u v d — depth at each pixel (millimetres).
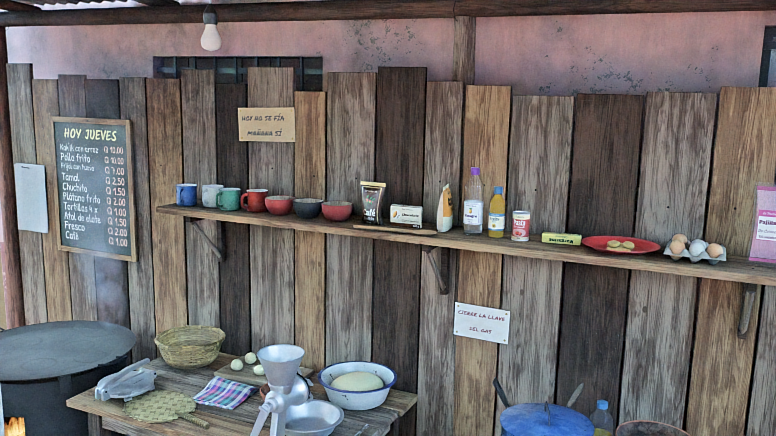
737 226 2132
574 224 2334
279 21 2970
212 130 2891
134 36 3307
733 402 2215
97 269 3293
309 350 2860
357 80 2583
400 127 2543
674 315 2248
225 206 2691
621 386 2609
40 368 2686
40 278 3467
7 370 2660
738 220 2128
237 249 2934
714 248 1990
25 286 3523
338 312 2775
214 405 2457
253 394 2559
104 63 3411
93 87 3126
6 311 4008
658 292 2257
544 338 2441
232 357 2900
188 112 2928
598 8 2198
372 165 2612
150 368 2771
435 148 2497
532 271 2422
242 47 3069
